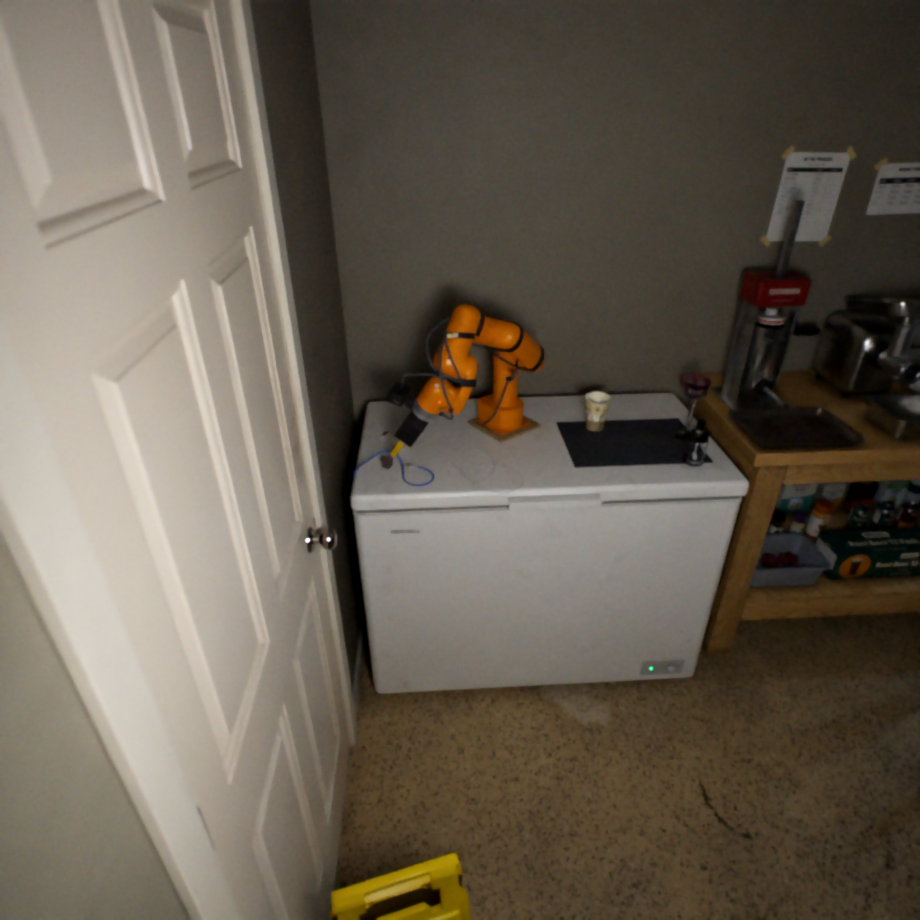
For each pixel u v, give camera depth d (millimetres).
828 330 2194
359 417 2374
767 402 2113
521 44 1788
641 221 2062
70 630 475
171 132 739
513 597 1927
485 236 2057
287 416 1280
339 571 1885
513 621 1981
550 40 1787
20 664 442
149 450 658
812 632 2396
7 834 423
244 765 928
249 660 976
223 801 835
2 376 409
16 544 428
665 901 1601
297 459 1359
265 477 1105
